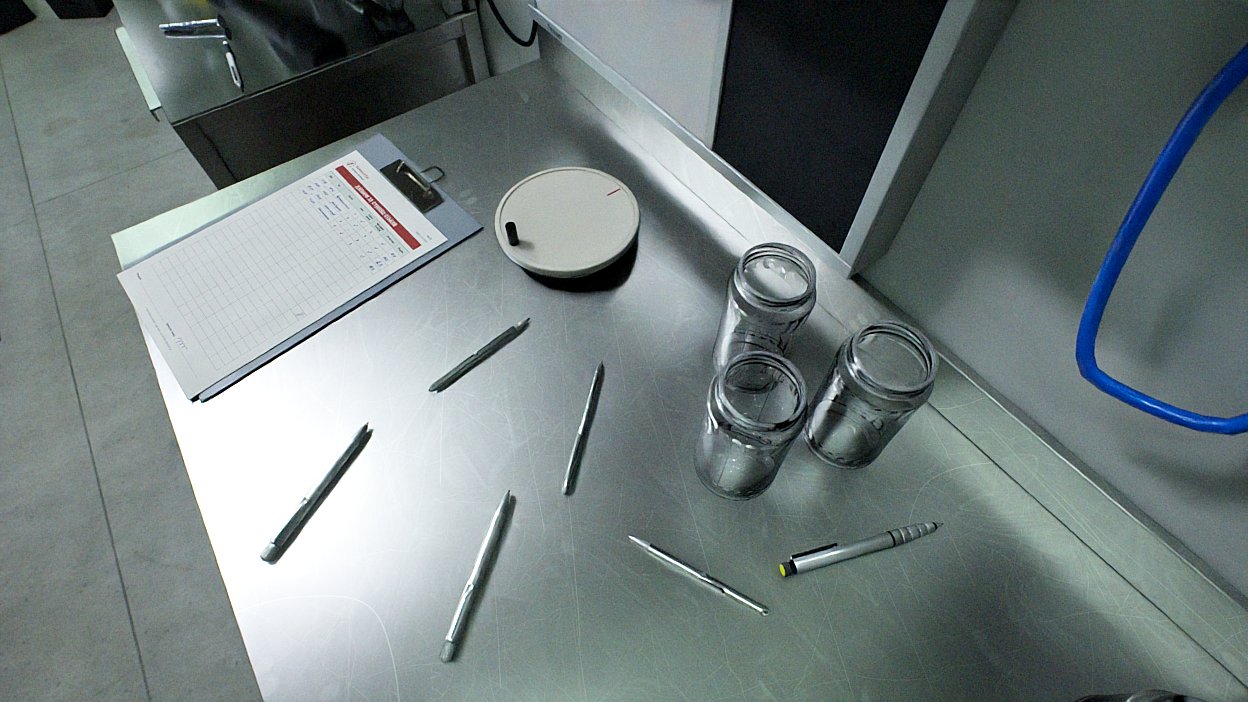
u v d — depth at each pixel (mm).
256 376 590
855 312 584
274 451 547
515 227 619
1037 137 380
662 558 484
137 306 636
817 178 486
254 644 459
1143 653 445
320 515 514
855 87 413
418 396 575
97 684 1242
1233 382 357
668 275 650
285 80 895
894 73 383
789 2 422
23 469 1506
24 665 1263
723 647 453
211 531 508
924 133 398
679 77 569
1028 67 364
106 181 2088
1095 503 461
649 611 468
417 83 1047
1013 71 373
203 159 904
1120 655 445
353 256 668
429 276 655
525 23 895
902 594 471
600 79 764
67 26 2650
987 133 406
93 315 1768
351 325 622
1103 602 465
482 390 578
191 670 1253
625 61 631
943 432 545
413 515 513
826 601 469
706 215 697
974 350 506
